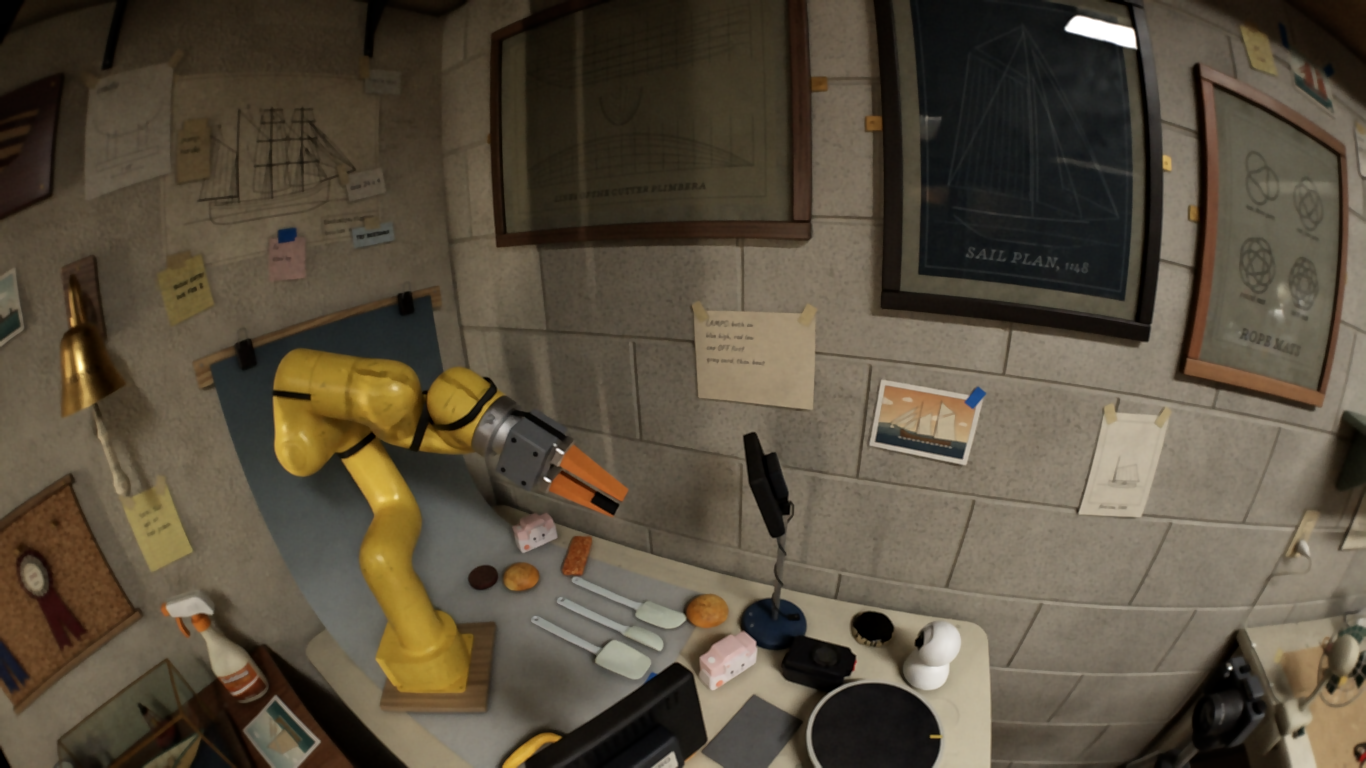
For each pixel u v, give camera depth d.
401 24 0.644
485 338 0.975
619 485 0.528
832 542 0.792
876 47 0.494
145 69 0.206
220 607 0.471
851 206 0.595
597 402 0.899
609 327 0.827
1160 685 0.564
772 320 0.700
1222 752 0.470
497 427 0.489
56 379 0.190
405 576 0.542
